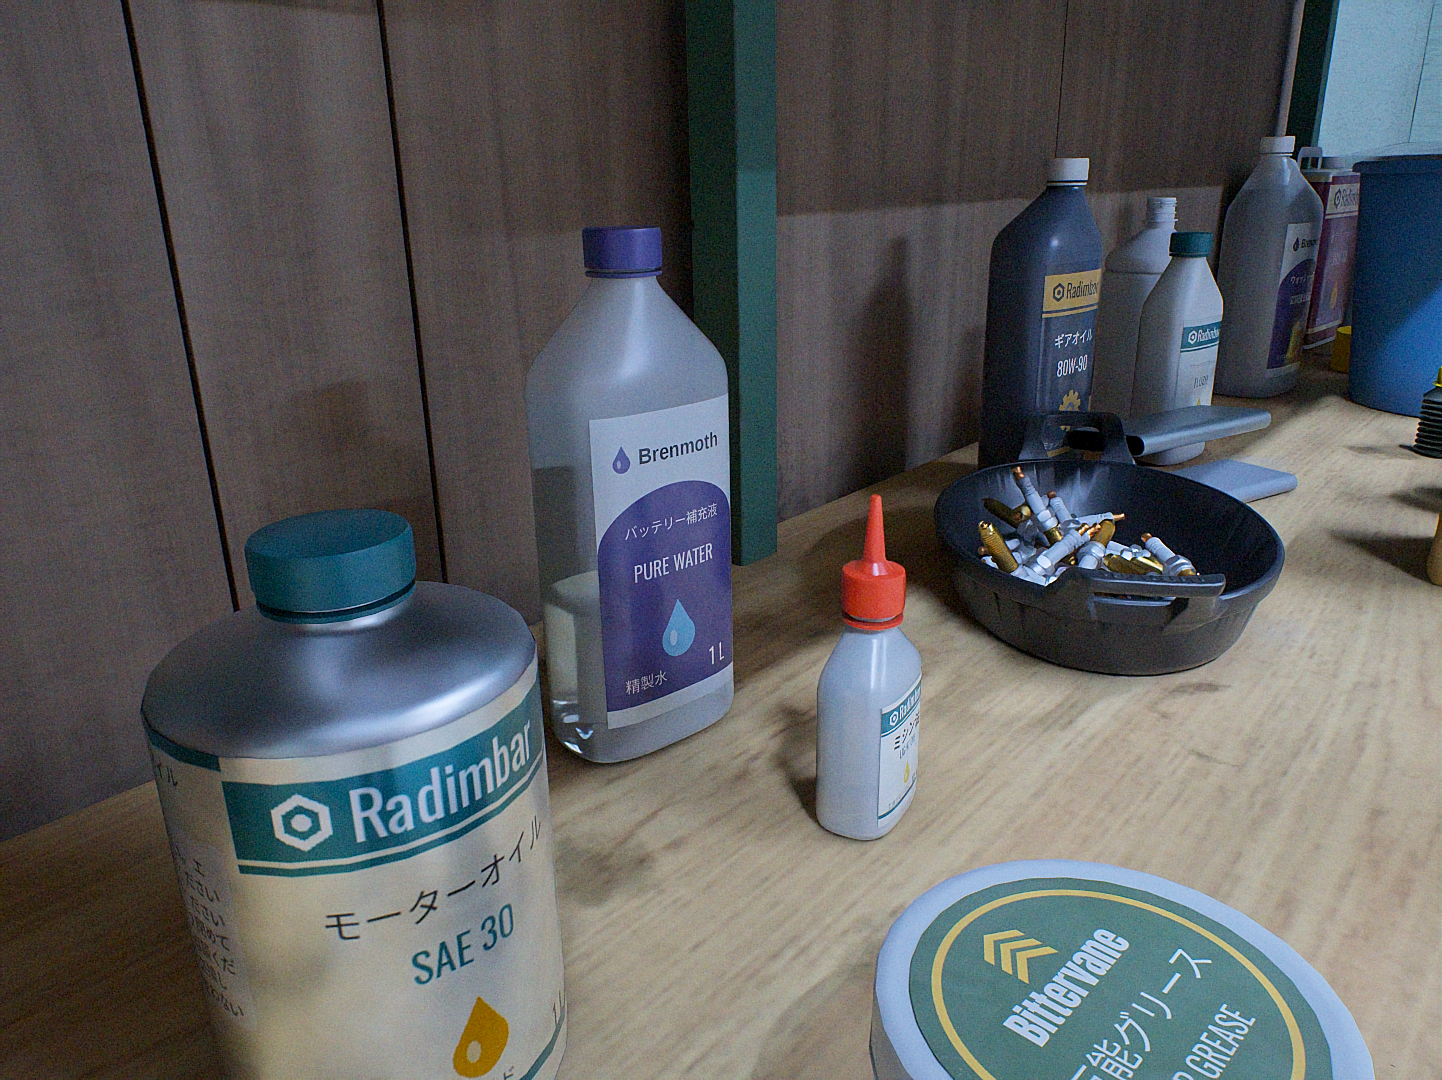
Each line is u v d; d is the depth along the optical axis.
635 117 0.653
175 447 0.483
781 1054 0.325
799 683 0.559
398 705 0.246
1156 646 0.542
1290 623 0.620
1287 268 1.158
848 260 0.856
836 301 0.855
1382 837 0.423
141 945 0.377
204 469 0.495
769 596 0.674
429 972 0.264
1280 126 1.691
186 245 0.469
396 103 0.531
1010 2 0.970
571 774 0.479
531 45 0.585
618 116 0.642
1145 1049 0.218
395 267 0.549
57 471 0.448
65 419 0.446
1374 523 0.787
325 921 0.251
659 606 0.470
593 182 0.638
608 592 0.454
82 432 0.452
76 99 0.426
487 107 0.571
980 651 0.592
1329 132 1.930
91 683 0.475
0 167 0.411
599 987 0.353
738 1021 0.338
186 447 0.487
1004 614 0.582
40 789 0.468
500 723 0.265
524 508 0.647
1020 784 0.464
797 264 0.806
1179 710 0.524
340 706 0.244
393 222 0.543
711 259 0.673
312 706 0.243
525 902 0.286
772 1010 0.342
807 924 0.381
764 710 0.532
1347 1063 0.213
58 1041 0.335
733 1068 0.320
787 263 0.796
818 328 0.843
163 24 0.445
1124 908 0.259
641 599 0.463
